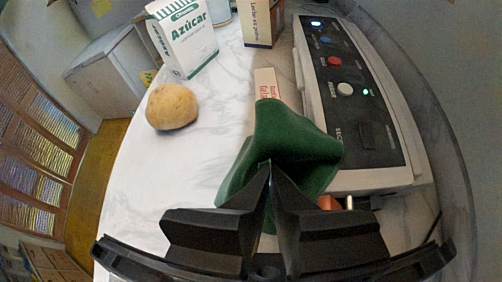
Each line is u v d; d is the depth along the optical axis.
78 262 0.746
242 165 0.132
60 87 0.981
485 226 0.056
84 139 1.416
